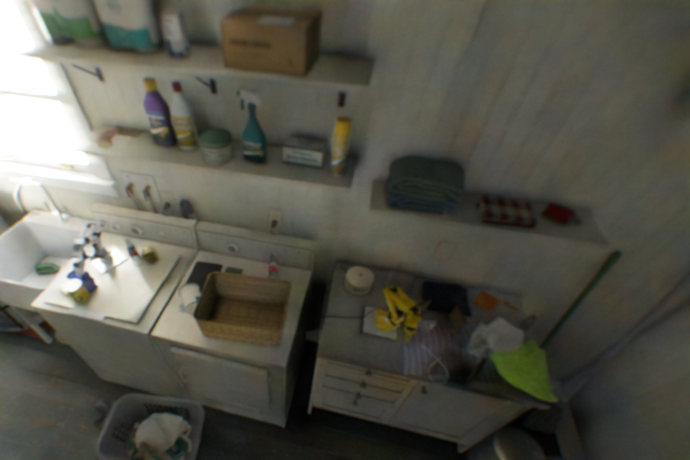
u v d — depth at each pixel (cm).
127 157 146.4
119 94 152.5
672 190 125.8
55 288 178.6
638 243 143.5
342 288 182.2
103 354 201.9
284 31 98.4
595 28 99.6
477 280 179.9
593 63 105.2
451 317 167.2
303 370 249.2
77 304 171.6
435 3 103.7
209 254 198.5
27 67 273.6
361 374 169.9
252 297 174.9
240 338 156.5
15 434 220.0
